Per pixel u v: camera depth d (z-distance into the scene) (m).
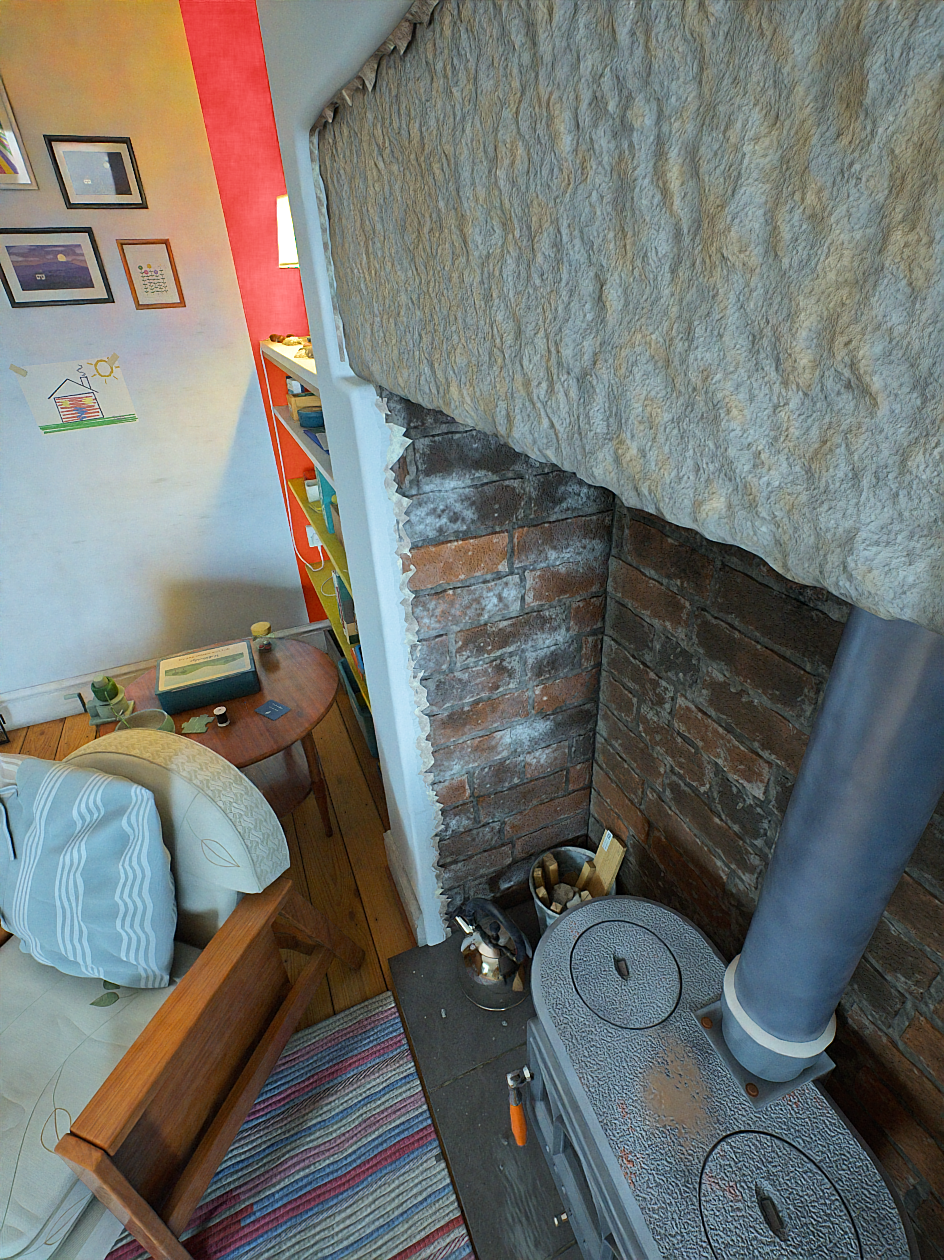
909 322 0.188
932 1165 0.780
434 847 1.316
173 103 1.747
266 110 1.835
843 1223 0.652
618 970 0.903
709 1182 0.686
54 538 2.130
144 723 1.446
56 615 2.248
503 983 1.308
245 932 1.028
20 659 2.268
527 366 0.411
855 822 0.534
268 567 2.486
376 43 0.492
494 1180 1.087
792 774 0.844
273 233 1.981
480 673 1.149
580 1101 0.762
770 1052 0.723
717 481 0.278
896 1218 0.654
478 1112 1.177
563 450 0.396
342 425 0.934
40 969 1.080
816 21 0.194
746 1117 0.737
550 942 0.941
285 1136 1.183
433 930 1.451
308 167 0.798
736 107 0.226
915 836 0.534
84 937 0.963
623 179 0.291
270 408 2.216
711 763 1.012
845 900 0.578
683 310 0.273
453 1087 1.215
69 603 2.247
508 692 1.205
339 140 0.688
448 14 0.401
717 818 1.021
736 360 0.252
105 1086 0.835
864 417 0.210
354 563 1.140
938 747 0.475
